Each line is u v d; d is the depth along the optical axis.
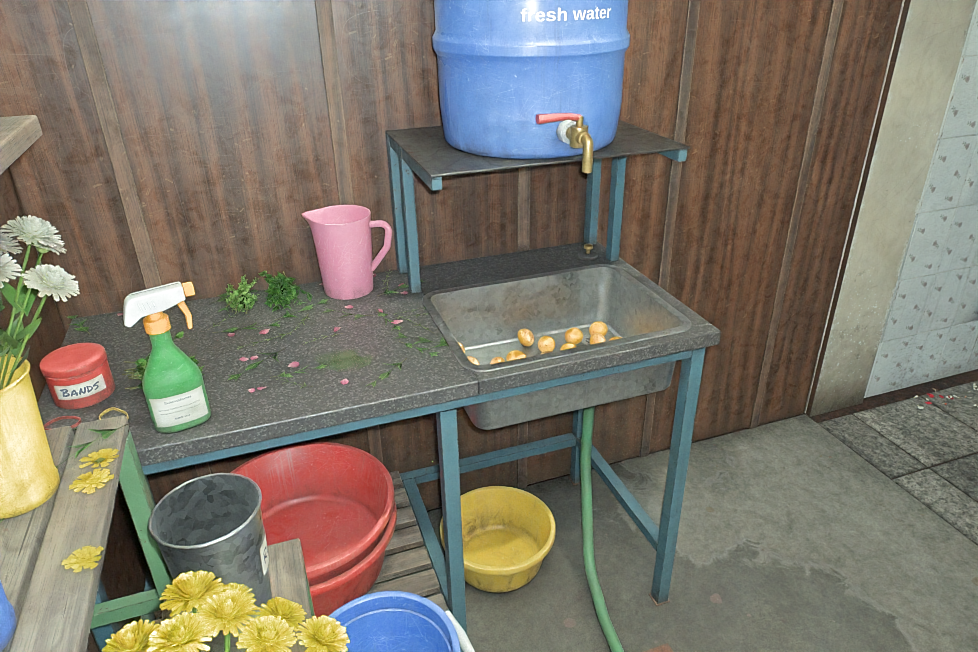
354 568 1.337
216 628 0.517
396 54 1.374
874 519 1.881
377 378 1.161
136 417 1.070
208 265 1.429
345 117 1.393
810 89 1.750
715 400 2.138
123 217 1.334
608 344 1.246
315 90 1.352
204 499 0.893
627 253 1.779
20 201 1.265
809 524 1.868
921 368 2.430
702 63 1.614
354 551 1.313
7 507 0.717
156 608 1.002
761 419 2.253
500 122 1.163
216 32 1.252
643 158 1.672
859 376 2.298
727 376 2.109
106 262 1.359
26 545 0.688
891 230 2.045
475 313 1.497
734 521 1.882
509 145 1.180
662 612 1.623
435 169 1.152
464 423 1.841
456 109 1.207
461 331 1.503
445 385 1.138
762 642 1.548
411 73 1.400
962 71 1.896
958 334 2.417
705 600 1.652
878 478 2.028
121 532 1.544
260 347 1.261
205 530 0.908
